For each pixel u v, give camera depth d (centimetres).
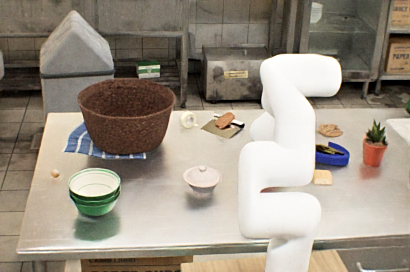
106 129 193.3
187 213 174.8
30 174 342.8
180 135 215.7
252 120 227.9
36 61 453.2
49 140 209.3
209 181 179.1
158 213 174.3
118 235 164.7
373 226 171.9
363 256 171.4
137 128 192.9
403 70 454.1
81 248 159.6
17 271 271.1
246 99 431.8
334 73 130.6
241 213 127.9
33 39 454.4
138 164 197.5
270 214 126.1
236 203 180.0
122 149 197.6
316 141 215.3
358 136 219.7
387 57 449.1
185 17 394.3
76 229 166.2
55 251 159.5
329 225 171.8
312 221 127.1
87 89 208.6
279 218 126.2
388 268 174.7
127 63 471.5
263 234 127.4
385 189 189.2
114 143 195.8
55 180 187.4
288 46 411.0
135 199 180.0
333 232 169.0
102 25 389.6
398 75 450.5
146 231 166.7
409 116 236.0
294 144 126.2
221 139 214.2
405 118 234.3
